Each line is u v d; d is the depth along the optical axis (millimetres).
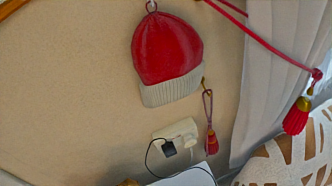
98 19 352
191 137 669
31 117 455
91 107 504
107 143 638
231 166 924
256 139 746
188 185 726
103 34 378
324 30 315
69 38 357
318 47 350
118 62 437
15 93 389
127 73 467
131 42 374
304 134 623
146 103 496
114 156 710
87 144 608
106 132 596
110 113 543
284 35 306
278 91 441
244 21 465
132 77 481
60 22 328
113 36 389
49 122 489
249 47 353
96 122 550
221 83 611
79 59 397
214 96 647
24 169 598
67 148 590
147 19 343
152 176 959
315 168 582
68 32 348
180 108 631
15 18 283
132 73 472
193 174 748
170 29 354
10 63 337
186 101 616
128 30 390
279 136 689
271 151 666
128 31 392
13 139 482
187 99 611
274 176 624
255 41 334
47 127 499
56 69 393
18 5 253
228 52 525
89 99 483
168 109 615
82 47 381
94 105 503
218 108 708
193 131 681
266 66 368
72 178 738
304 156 589
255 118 542
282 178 605
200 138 828
